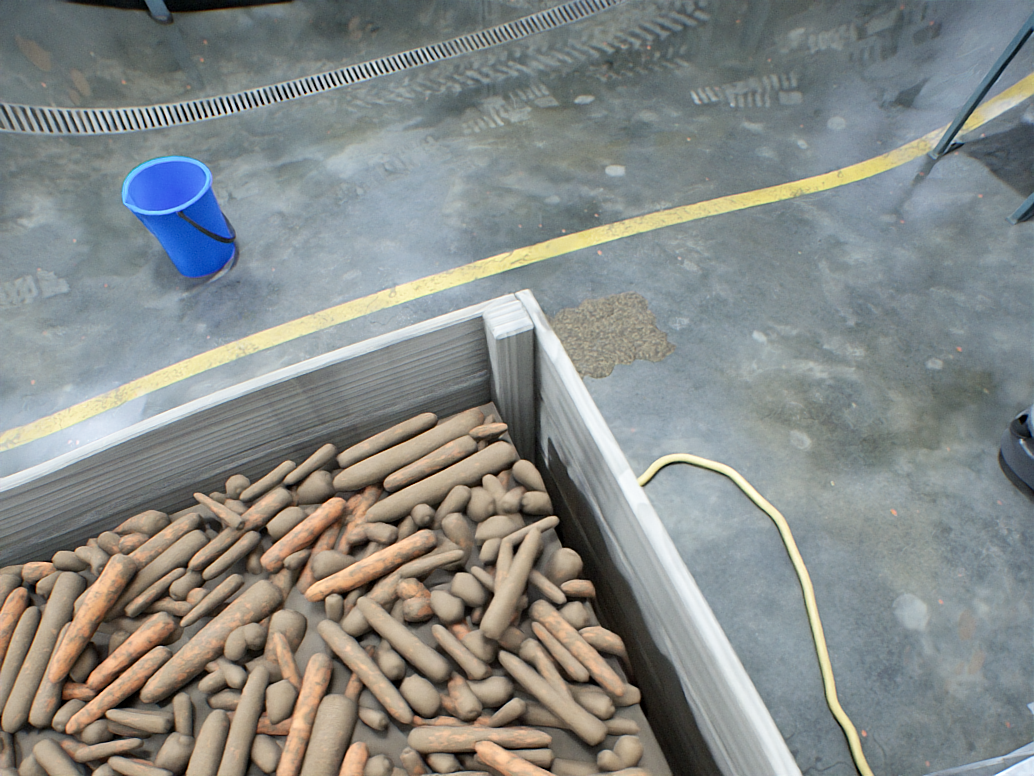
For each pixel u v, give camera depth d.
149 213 1.730
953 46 2.280
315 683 0.719
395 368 0.879
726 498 1.588
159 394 1.787
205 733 0.701
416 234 2.009
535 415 1.007
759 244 1.952
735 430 1.667
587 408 0.784
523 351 0.864
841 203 2.037
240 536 0.802
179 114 2.407
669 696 0.864
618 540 0.826
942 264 1.911
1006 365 1.741
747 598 1.481
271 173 2.197
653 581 0.753
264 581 0.777
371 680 0.719
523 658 0.736
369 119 2.311
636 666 0.974
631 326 1.810
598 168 2.127
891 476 1.600
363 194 2.111
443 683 0.744
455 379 0.944
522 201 2.059
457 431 0.853
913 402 1.693
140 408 1.771
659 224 1.996
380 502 0.810
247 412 0.843
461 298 1.885
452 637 0.732
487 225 2.014
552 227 2.000
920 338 1.787
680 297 1.861
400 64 2.461
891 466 1.612
